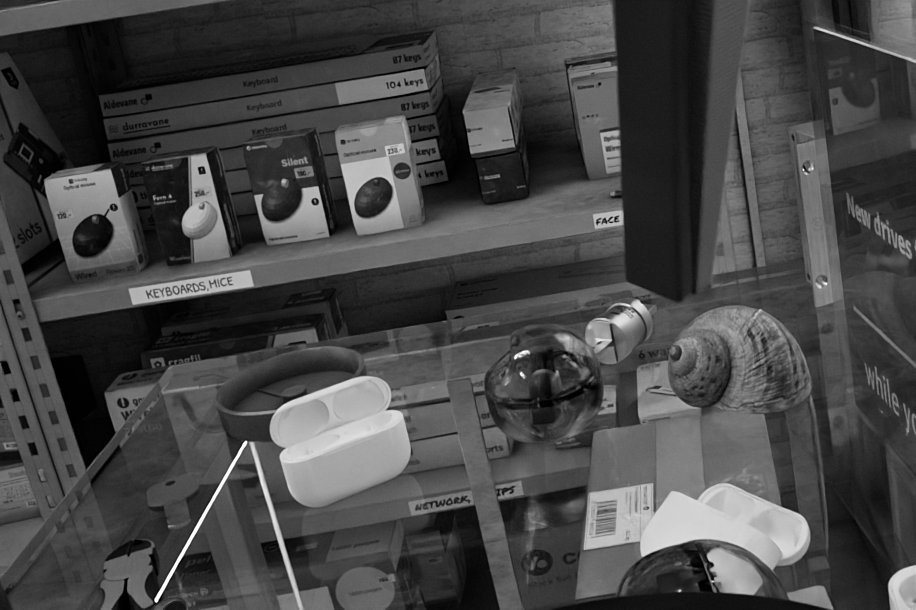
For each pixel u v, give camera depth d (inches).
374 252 52.42
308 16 66.05
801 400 22.14
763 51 71.77
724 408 21.94
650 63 3.21
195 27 64.92
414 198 54.32
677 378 22.04
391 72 60.37
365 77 60.35
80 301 50.28
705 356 21.72
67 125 64.70
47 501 51.94
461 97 68.86
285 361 25.65
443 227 53.98
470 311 64.70
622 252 73.01
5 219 48.71
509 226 53.36
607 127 58.66
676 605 10.48
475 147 55.98
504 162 56.47
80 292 50.29
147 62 64.82
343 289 70.11
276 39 65.98
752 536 16.19
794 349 22.38
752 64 71.83
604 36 69.68
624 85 3.30
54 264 55.35
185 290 51.09
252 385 25.08
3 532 55.43
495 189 56.65
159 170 51.48
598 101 58.27
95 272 51.79
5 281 49.31
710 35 3.16
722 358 21.80
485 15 68.03
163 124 58.53
